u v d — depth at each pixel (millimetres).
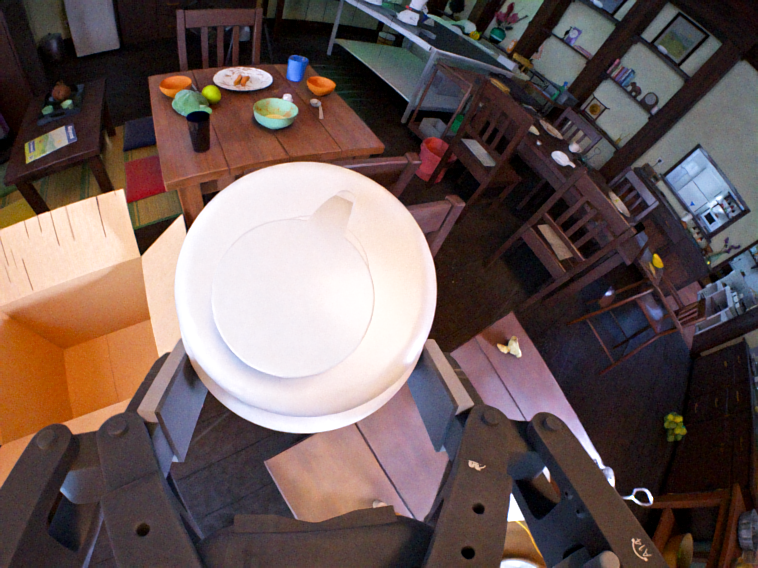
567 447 65
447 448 83
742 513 864
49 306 700
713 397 1913
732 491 949
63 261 662
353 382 63
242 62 2363
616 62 2278
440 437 85
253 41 1120
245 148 778
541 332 1894
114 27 1704
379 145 989
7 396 501
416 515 493
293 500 444
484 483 50
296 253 53
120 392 951
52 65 1582
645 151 2561
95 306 852
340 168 74
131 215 1295
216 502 916
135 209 1317
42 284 630
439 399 87
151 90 782
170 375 72
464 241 2035
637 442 1774
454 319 1685
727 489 1093
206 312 58
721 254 2157
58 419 723
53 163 840
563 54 2815
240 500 951
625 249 1418
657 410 2042
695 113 1932
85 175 1280
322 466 487
